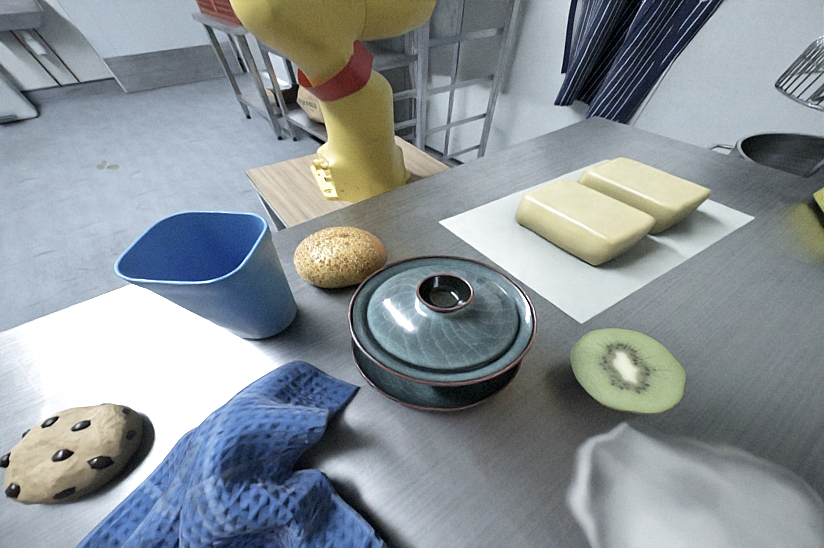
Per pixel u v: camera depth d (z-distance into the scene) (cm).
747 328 24.0
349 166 56.6
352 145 53.0
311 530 13.9
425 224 32.6
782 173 39.0
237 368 22.0
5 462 16.2
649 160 41.3
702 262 28.7
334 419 19.7
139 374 21.8
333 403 19.8
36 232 162.2
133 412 19.3
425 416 19.8
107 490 17.3
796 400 20.3
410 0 39.9
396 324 16.6
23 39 250.9
